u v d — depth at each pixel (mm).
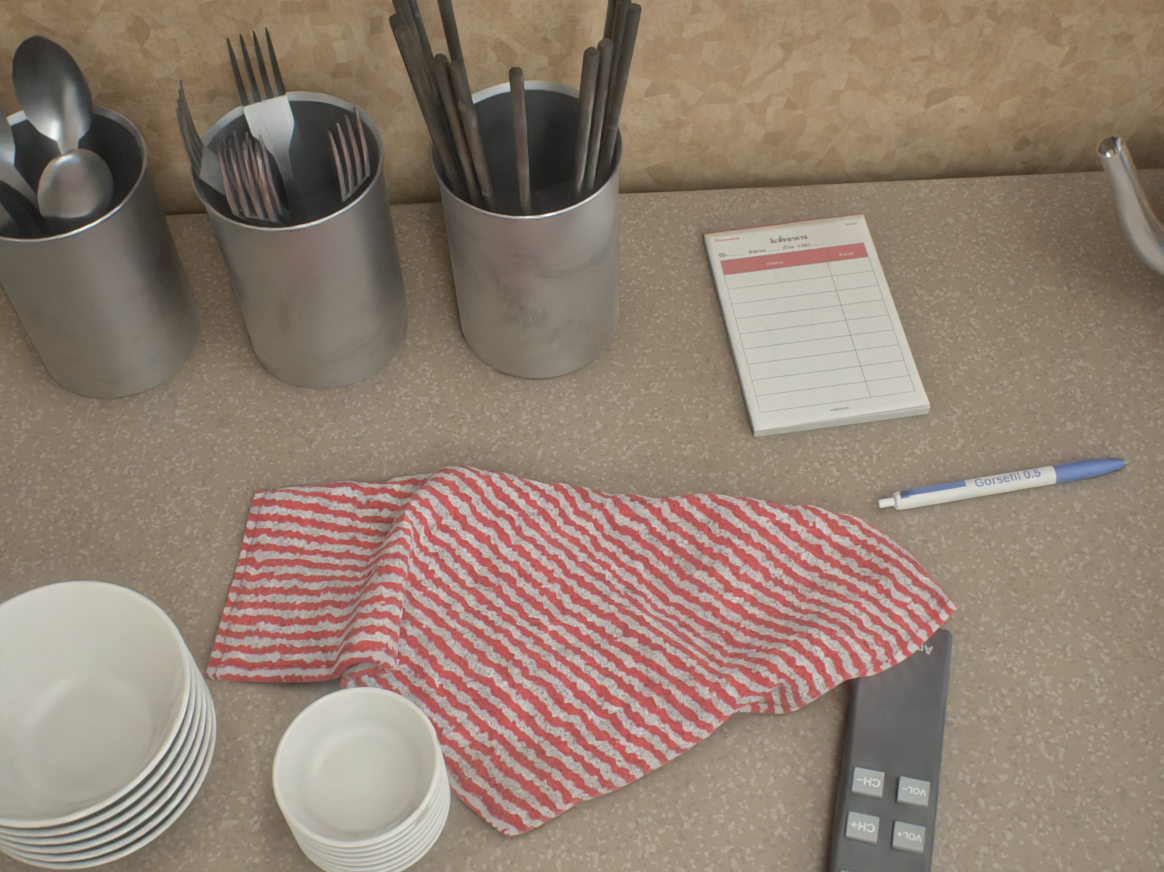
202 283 922
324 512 809
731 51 893
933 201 943
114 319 821
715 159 965
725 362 874
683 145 954
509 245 778
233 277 819
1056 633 767
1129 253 913
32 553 813
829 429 845
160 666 679
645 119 935
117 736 685
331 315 820
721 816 716
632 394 863
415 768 682
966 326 884
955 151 967
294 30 869
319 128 832
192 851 714
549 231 770
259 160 724
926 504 808
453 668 749
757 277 902
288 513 806
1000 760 728
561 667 743
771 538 772
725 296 894
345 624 760
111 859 657
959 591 782
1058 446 833
